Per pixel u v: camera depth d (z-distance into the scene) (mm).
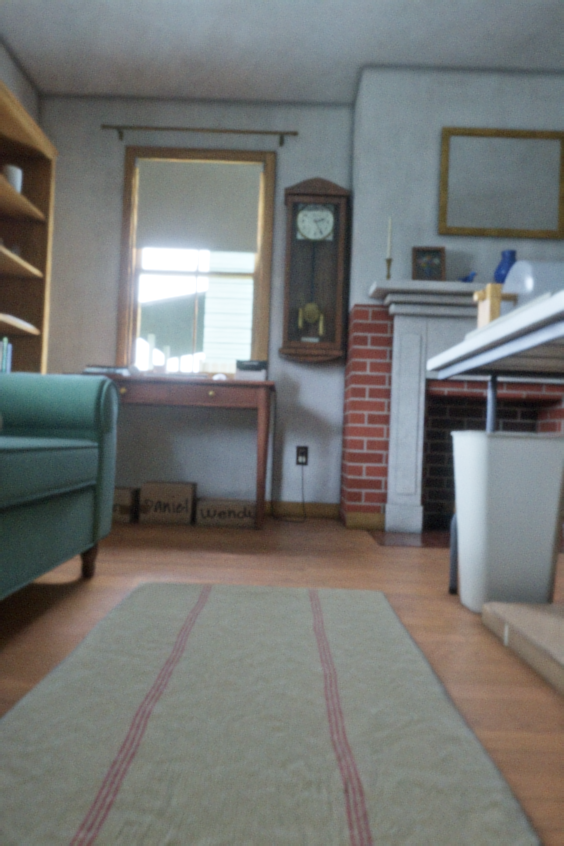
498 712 971
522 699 1025
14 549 1165
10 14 2661
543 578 1511
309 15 2591
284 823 662
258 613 1441
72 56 2944
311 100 3244
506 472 1499
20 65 3034
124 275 3256
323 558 2157
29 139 2558
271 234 3248
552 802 731
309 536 2625
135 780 733
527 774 791
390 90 2920
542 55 2793
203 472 3248
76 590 1599
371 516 2875
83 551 1579
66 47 2876
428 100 2918
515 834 653
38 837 624
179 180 3259
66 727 853
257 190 3254
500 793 729
